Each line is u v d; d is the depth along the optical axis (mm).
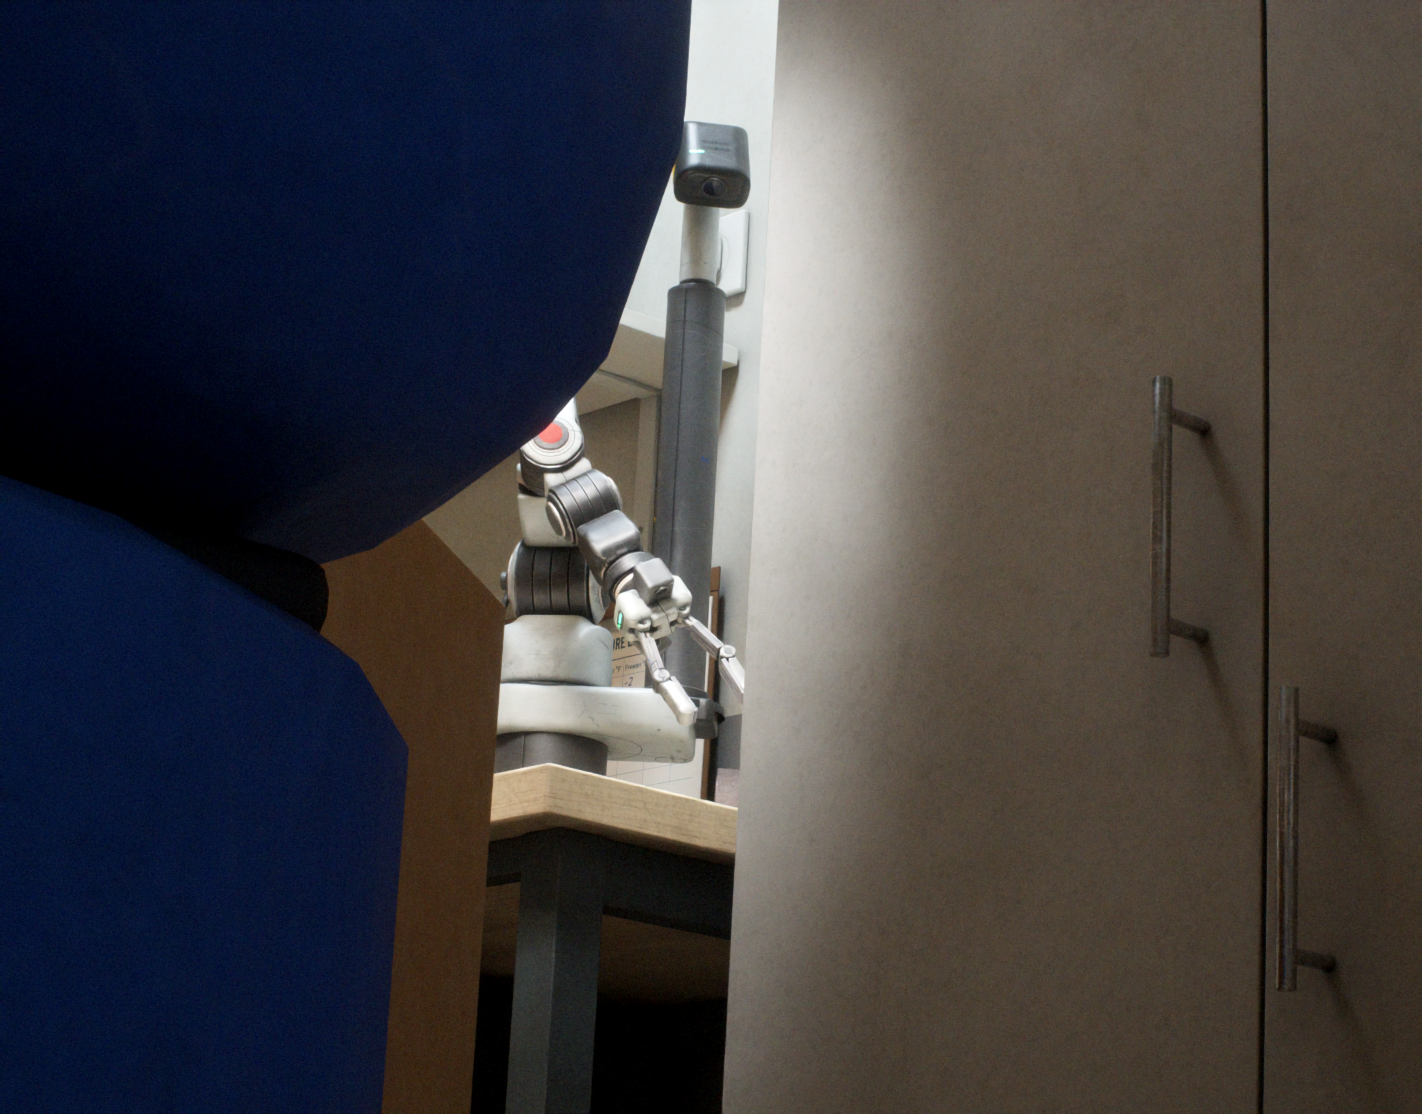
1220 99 1960
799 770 2103
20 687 69
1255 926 1793
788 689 2129
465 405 86
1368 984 1725
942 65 2159
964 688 2008
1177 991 1823
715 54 3219
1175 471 1918
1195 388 1921
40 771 69
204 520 86
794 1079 2038
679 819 2161
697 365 2859
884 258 2157
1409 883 1720
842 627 2104
